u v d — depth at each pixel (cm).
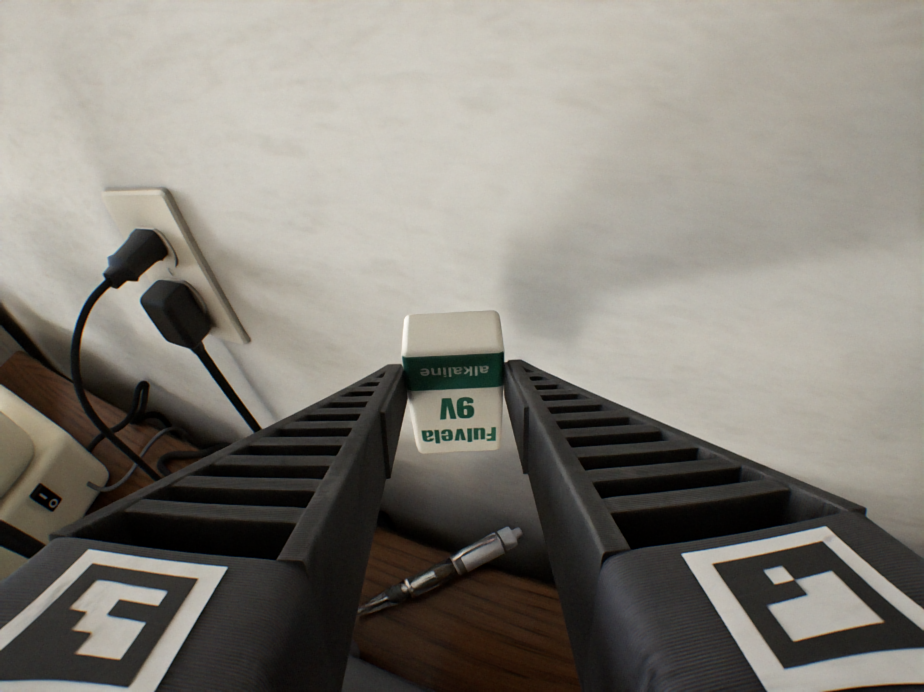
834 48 8.4
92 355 51.5
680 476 6.1
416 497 38.7
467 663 29.1
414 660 29.6
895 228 10.4
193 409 46.9
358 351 25.6
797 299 13.5
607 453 6.9
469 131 14.0
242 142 17.5
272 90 15.2
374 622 31.7
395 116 14.5
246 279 24.7
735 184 11.9
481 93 12.9
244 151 17.9
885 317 12.4
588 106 12.1
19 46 17.5
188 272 25.7
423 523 43.3
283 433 8.4
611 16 10.0
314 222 19.5
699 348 16.7
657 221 13.8
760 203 12.0
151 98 17.3
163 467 41.4
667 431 7.5
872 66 8.3
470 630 30.7
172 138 18.7
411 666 29.3
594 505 5.4
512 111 13.0
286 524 5.3
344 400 10.1
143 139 19.4
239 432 45.5
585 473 6.2
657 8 9.4
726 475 6.1
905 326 12.2
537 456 8.5
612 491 6.1
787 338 14.7
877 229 10.7
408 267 19.5
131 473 41.5
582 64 11.3
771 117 10.1
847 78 8.6
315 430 8.4
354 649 28.0
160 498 5.9
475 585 32.8
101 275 32.7
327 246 20.3
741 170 11.6
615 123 12.1
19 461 31.7
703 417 19.2
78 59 16.8
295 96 15.1
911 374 13.2
